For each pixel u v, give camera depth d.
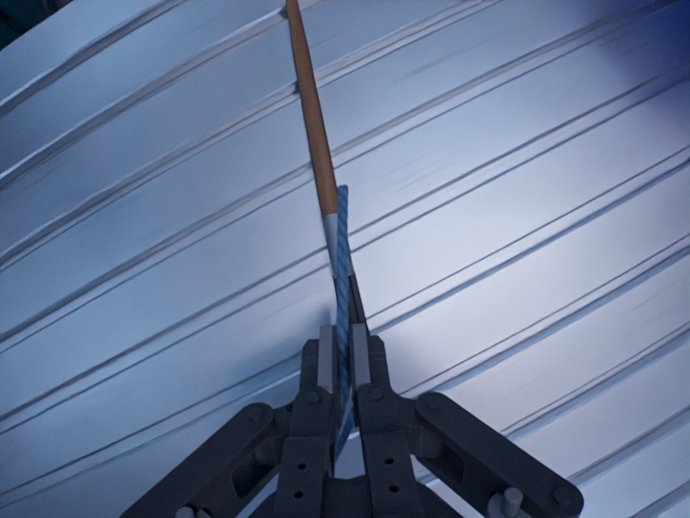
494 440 0.134
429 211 0.266
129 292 0.270
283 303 0.266
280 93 0.272
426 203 0.277
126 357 0.281
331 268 0.258
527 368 0.261
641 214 0.261
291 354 0.265
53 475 0.280
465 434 0.137
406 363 0.263
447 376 0.274
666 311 0.259
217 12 0.273
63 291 0.271
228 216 0.281
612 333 0.260
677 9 0.264
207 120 0.271
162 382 0.267
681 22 0.263
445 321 0.263
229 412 0.266
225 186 0.269
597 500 0.257
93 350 0.269
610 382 0.264
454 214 0.265
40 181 0.273
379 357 0.178
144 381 0.268
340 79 0.269
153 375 0.268
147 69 0.273
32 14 0.965
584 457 0.258
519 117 0.265
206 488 0.126
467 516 0.260
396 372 0.263
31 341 0.271
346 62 0.275
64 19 0.276
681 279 0.259
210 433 0.266
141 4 0.274
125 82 0.273
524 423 0.272
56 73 0.282
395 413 0.146
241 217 0.269
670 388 0.258
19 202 0.274
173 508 0.118
